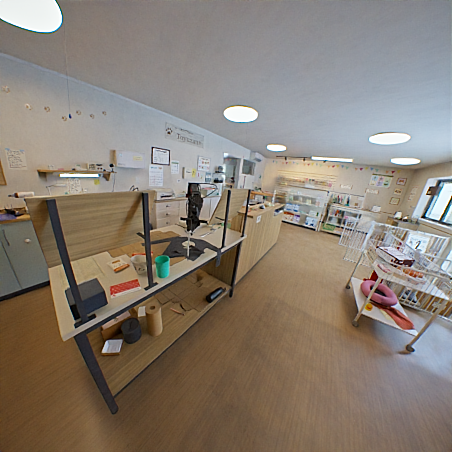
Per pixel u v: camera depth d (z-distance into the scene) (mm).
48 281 1509
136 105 2137
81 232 466
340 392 870
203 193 3517
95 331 999
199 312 1291
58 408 681
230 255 1696
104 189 2136
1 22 785
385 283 1920
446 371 952
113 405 686
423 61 847
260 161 5989
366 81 1169
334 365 1034
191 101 2052
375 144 2686
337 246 3469
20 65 1161
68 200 383
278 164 6620
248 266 2094
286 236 3843
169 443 635
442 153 2383
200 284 1636
